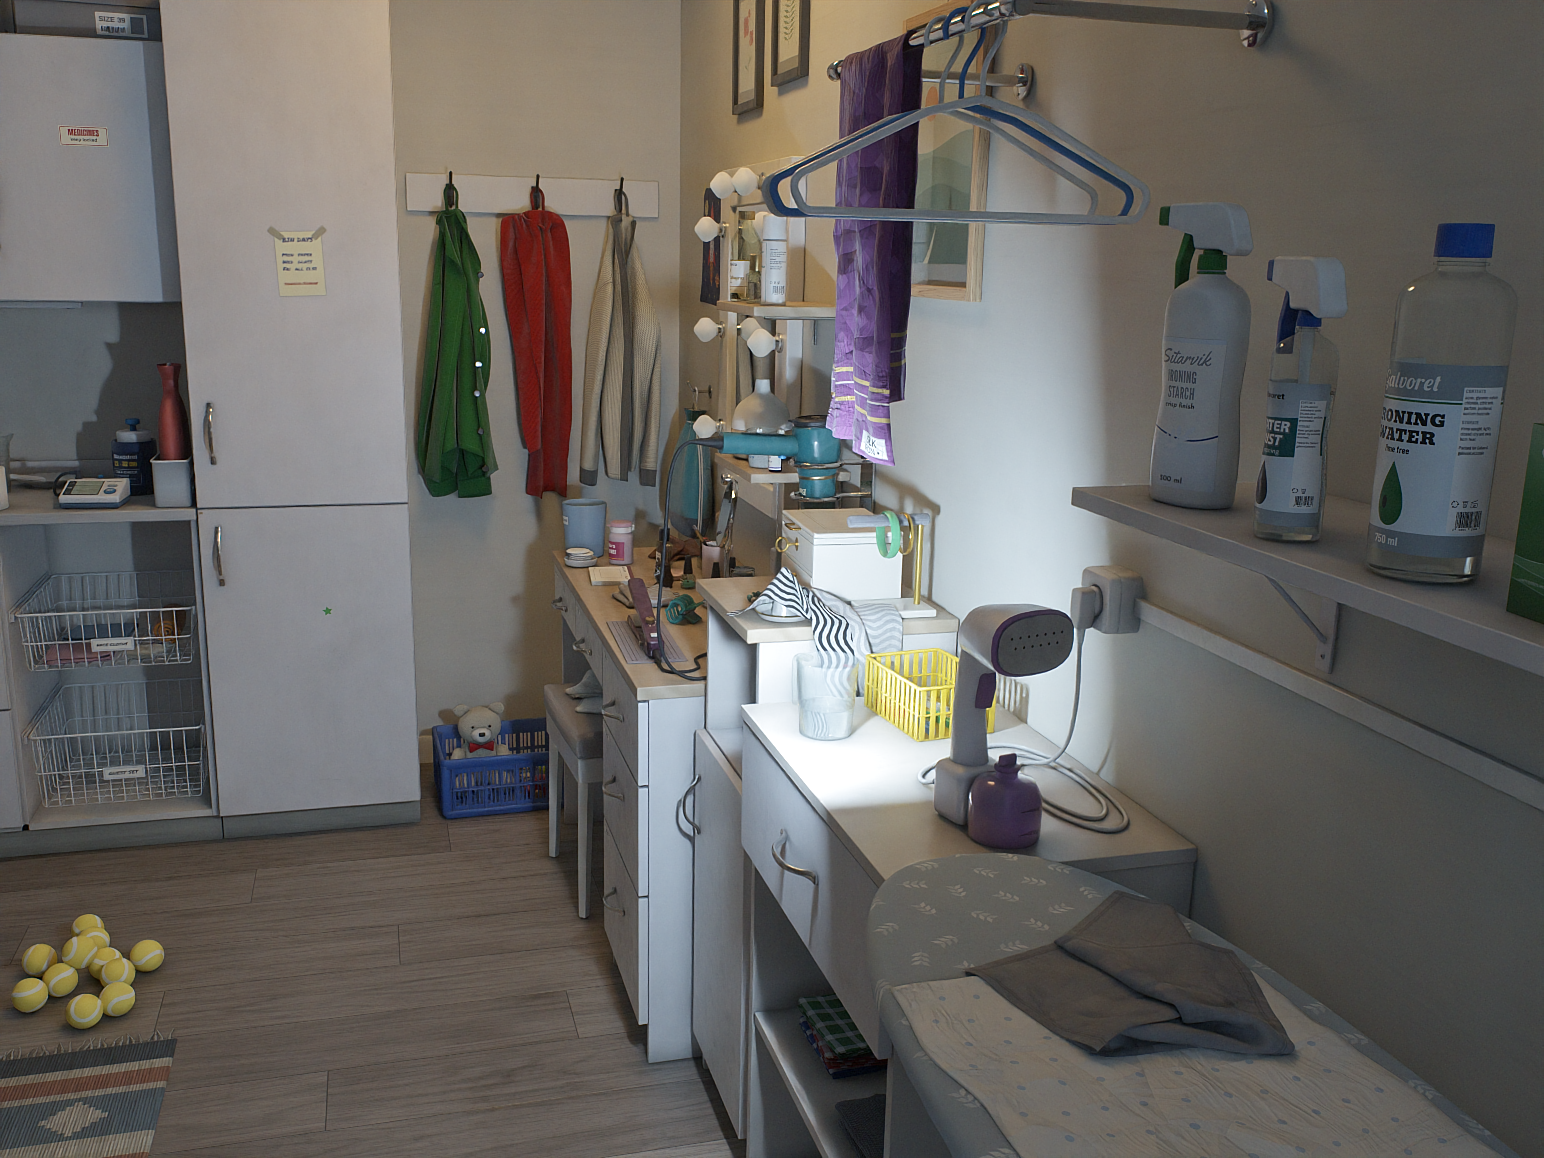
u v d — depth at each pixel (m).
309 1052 2.722
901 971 1.234
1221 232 1.217
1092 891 1.398
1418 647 1.258
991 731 1.978
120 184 3.357
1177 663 1.641
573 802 3.819
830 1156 1.838
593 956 3.114
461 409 3.903
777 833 1.926
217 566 3.479
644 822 2.592
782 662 2.179
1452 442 0.951
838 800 1.725
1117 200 1.726
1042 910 1.355
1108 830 1.642
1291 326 1.129
